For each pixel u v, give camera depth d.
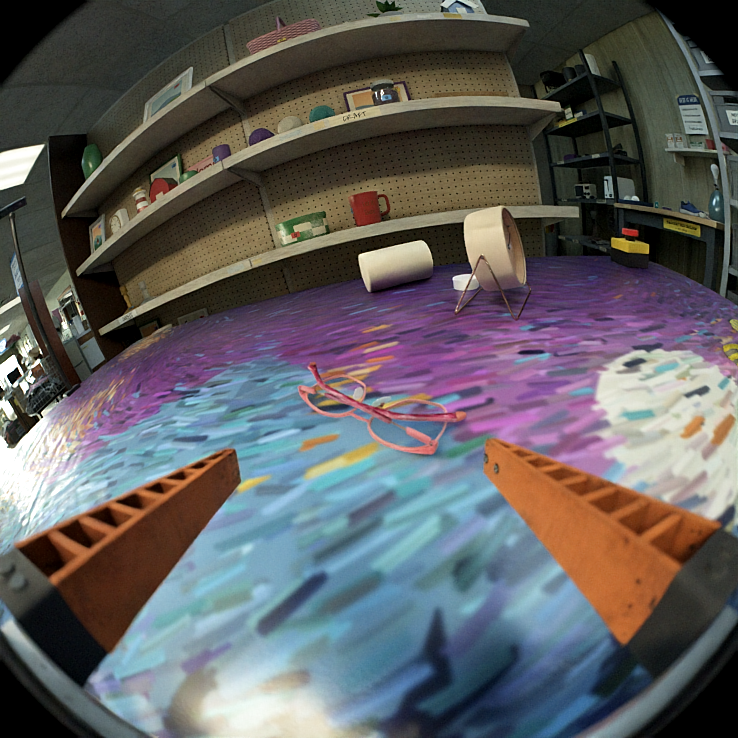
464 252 0.934
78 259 0.824
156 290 1.116
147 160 0.760
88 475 0.192
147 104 0.540
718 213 0.409
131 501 0.050
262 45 0.414
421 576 0.096
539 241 0.864
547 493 0.055
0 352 2.852
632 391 0.143
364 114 0.537
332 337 0.344
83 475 0.193
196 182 0.649
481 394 0.189
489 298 0.350
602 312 0.250
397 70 0.587
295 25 0.371
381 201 0.871
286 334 0.398
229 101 0.591
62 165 0.547
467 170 0.773
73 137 0.529
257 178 0.818
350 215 0.907
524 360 0.211
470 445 0.153
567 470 0.060
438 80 0.594
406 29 0.390
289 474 0.164
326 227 0.817
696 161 0.461
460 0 0.271
